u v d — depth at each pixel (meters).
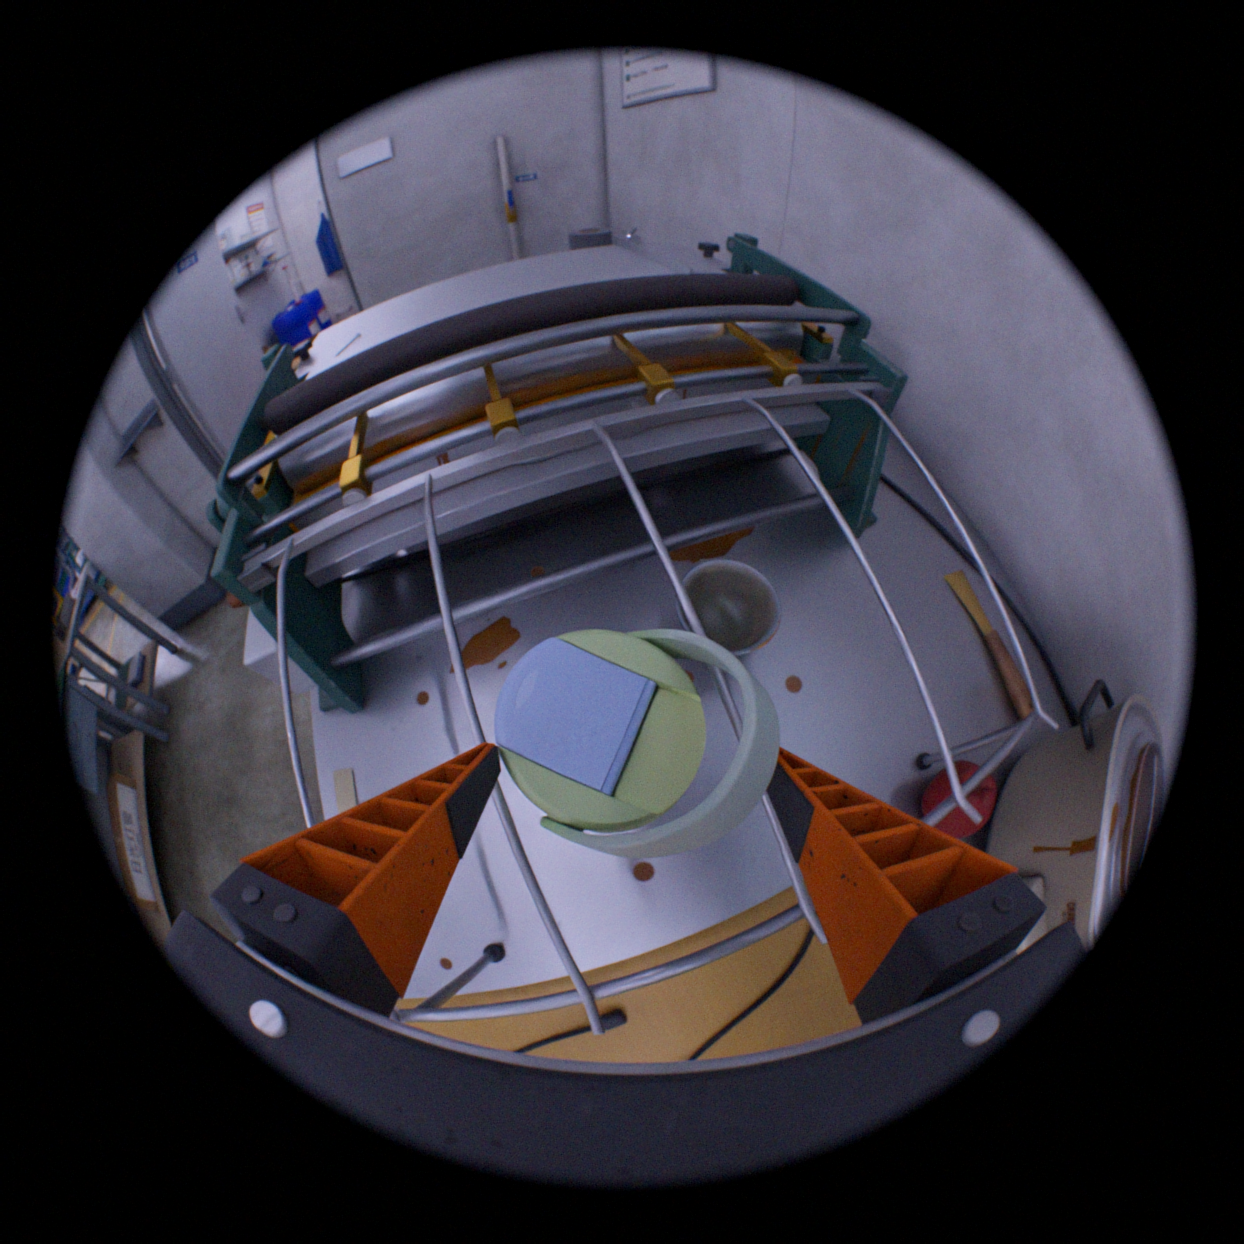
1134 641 0.181
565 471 0.299
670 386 0.230
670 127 0.439
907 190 0.205
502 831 0.272
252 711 1.122
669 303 0.259
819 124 0.204
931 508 0.412
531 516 0.396
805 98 0.161
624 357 0.279
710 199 0.536
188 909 0.662
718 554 0.377
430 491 0.197
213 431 0.996
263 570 0.188
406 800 0.088
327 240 2.121
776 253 0.497
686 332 0.277
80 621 1.338
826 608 0.350
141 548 0.854
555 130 0.585
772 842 0.263
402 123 0.353
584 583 0.367
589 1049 0.186
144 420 0.601
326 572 0.275
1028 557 0.330
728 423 0.325
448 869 0.080
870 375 0.267
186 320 0.602
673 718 0.141
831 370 0.259
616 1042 0.190
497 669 0.332
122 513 0.673
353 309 3.044
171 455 0.837
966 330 0.282
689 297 0.257
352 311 2.937
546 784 0.122
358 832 0.067
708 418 0.328
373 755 0.296
